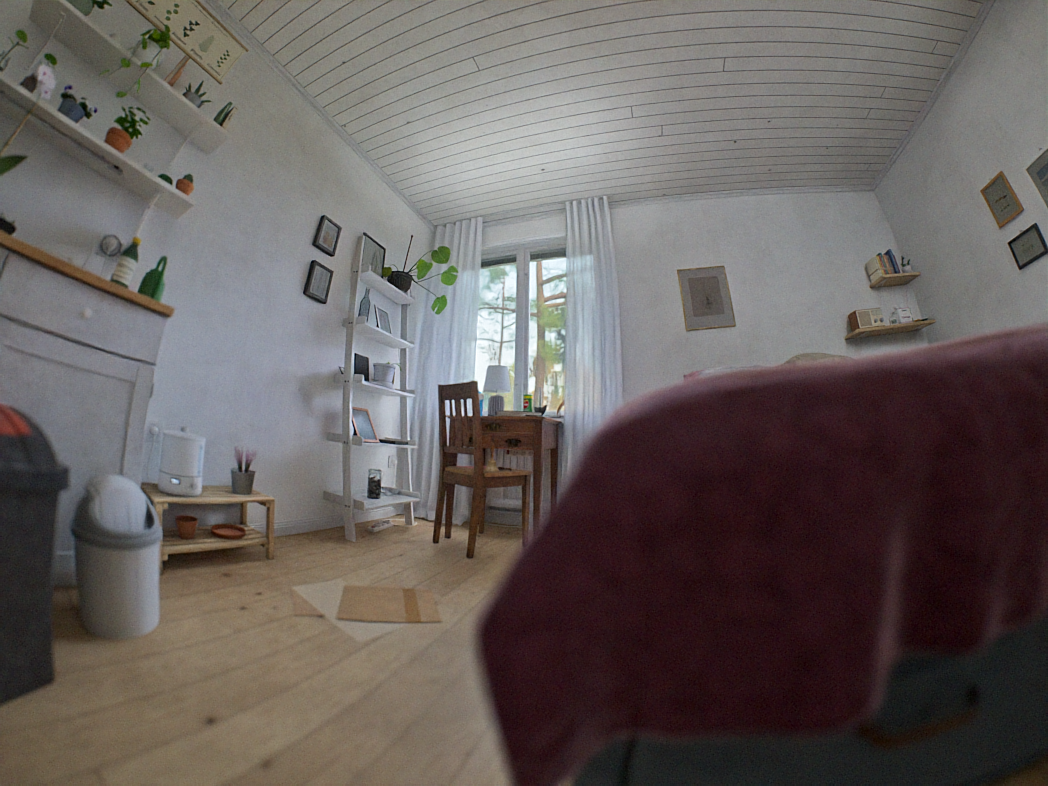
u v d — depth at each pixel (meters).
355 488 1.952
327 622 0.732
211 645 0.460
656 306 2.363
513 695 0.194
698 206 2.467
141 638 0.365
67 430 0.475
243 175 1.377
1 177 0.391
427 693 0.505
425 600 0.982
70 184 0.627
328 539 1.482
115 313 0.643
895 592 0.148
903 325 1.437
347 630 0.714
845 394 0.244
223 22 1.098
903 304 1.597
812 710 0.122
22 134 0.427
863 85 1.173
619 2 1.199
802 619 0.174
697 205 2.472
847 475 0.204
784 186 2.186
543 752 0.170
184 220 1.100
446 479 1.797
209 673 0.371
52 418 0.441
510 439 1.874
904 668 0.123
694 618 0.228
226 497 0.995
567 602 0.238
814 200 2.096
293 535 1.420
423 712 0.441
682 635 0.225
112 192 0.787
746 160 2.033
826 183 2.025
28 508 0.216
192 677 0.338
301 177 1.744
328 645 0.620
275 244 1.585
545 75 1.662
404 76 1.670
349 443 1.718
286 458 1.522
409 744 0.346
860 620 0.141
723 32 1.218
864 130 1.453
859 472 0.198
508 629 0.233
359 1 1.206
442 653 0.676
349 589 0.968
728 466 0.260
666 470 0.282
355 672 0.536
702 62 1.418
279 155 1.583
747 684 0.177
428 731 0.387
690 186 2.407
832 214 2.006
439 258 2.491
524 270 2.920
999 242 0.763
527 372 2.654
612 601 0.246
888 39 0.857
